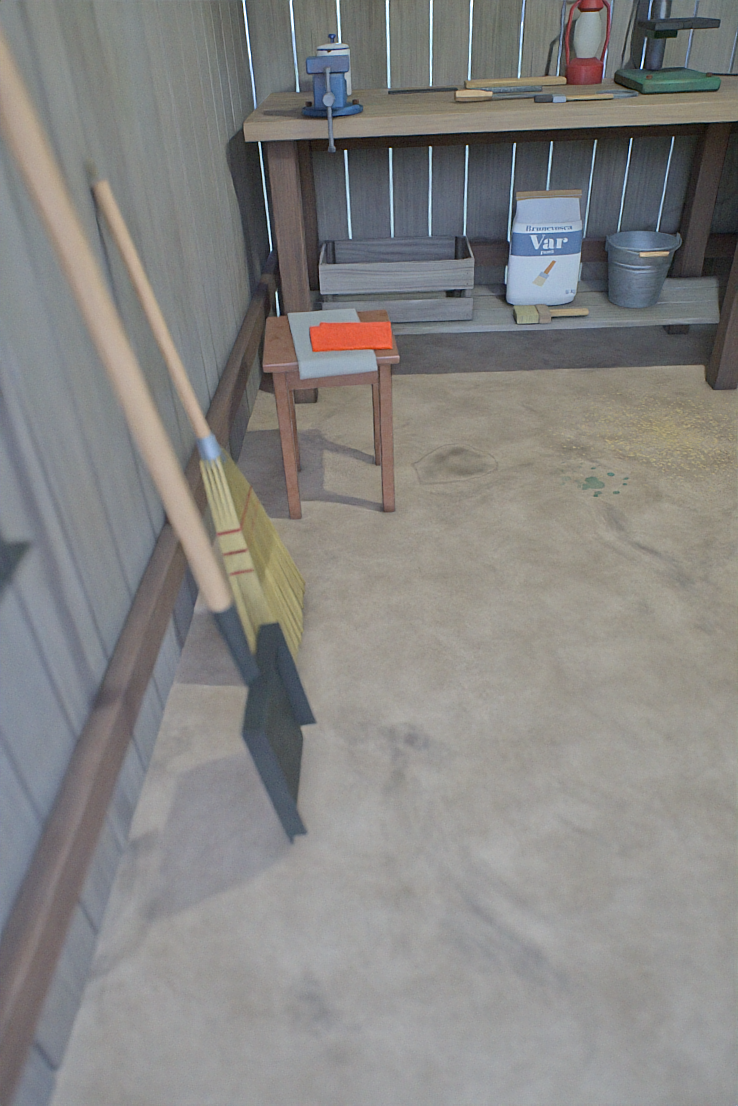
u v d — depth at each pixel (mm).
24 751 914
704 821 1291
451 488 2161
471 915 1178
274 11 2543
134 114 1384
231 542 1456
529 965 1115
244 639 1159
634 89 2282
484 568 1864
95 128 1196
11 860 873
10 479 897
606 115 2072
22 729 911
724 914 1164
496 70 2638
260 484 2218
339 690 1562
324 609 1765
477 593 1790
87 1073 1026
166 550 1414
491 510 2064
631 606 1732
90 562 1126
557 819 1305
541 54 2609
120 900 1219
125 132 1333
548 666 1593
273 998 1092
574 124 2086
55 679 1001
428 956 1131
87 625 1109
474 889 1211
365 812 1331
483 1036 1043
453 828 1299
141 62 1436
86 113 1161
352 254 2738
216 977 1119
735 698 1504
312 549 1954
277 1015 1074
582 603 1747
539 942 1141
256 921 1183
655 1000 1071
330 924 1175
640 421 2435
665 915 1166
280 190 2234
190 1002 1092
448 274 2491
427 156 2795
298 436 2444
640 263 2515
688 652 1610
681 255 2836
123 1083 1015
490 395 2627
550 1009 1067
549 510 2053
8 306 903
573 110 2066
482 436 2397
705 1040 1029
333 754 1433
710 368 2608
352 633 1697
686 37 2579
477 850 1265
